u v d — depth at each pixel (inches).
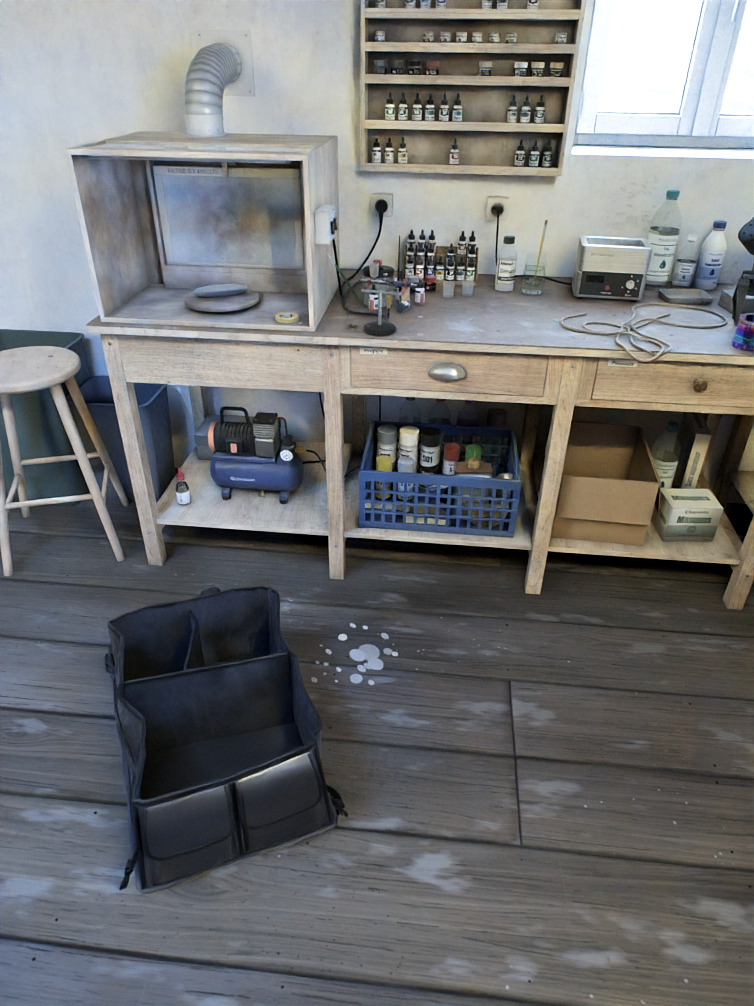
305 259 76.36
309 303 67.53
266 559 89.53
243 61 78.11
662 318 73.79
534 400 70.83
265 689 64.01
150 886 54.24
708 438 84.40
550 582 86.24
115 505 99.79
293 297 76.98
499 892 54.24
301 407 101.03
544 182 81.74
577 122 85.47
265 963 49.85
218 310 71.00
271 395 100.49
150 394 99.68
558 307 76.61
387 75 75.05
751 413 69.17
